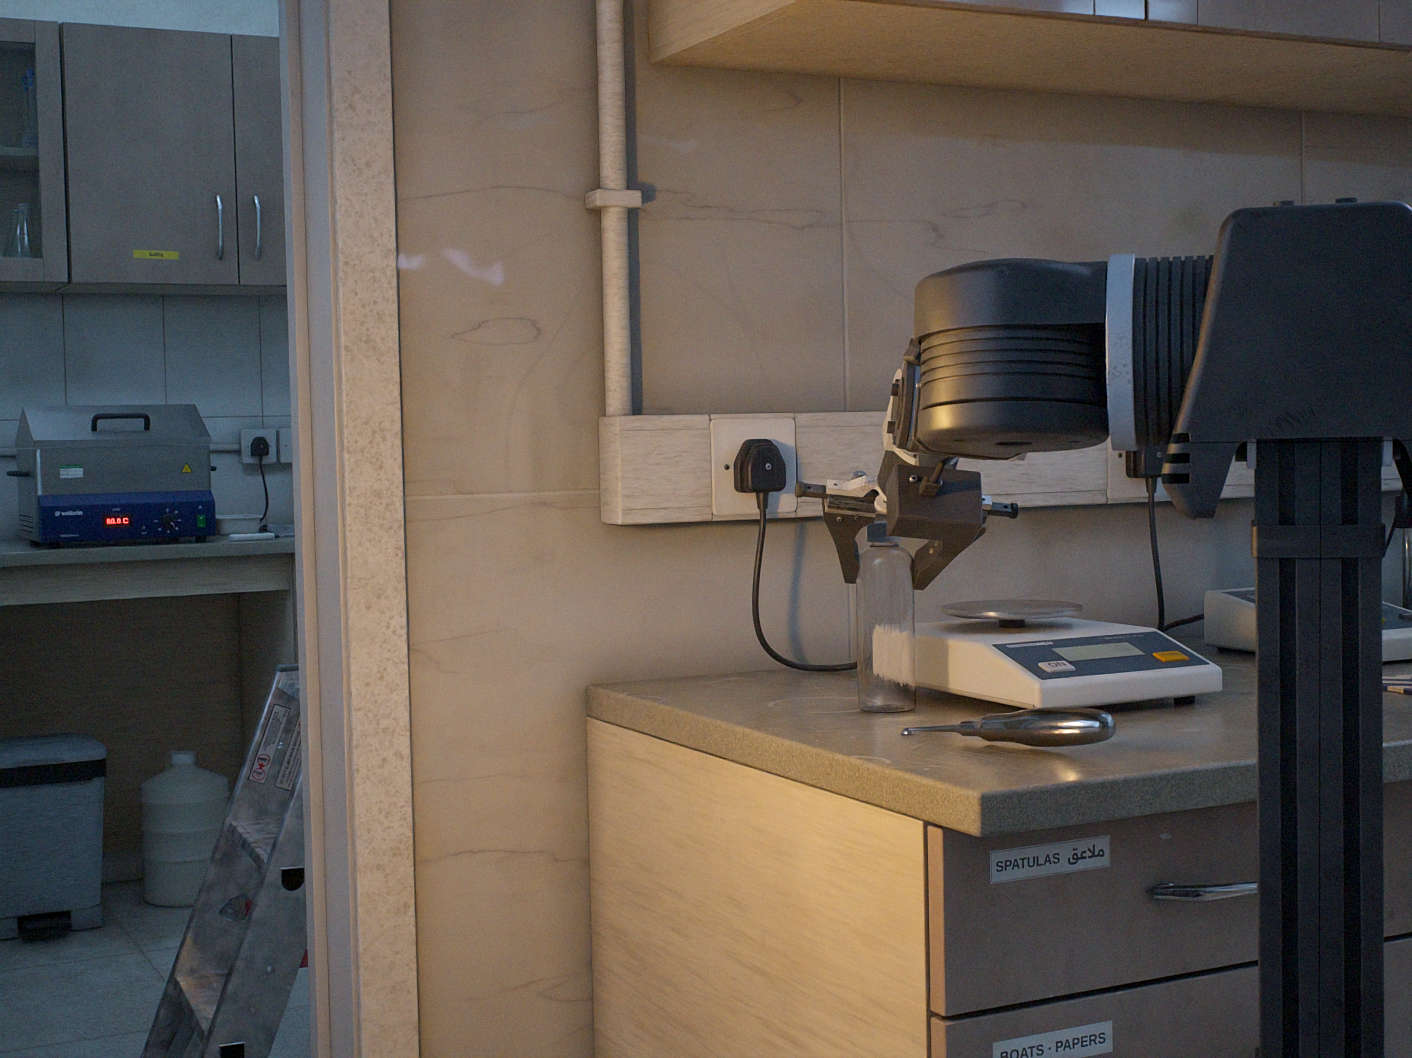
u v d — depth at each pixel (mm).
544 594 1803
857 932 1387
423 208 1739
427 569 1752
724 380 1879
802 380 1917
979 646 1601
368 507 1713
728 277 1877
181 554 4462
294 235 1767
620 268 1796
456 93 1750
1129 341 973
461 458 1763
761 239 1892
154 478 4552
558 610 1810
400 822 1736
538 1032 1814
